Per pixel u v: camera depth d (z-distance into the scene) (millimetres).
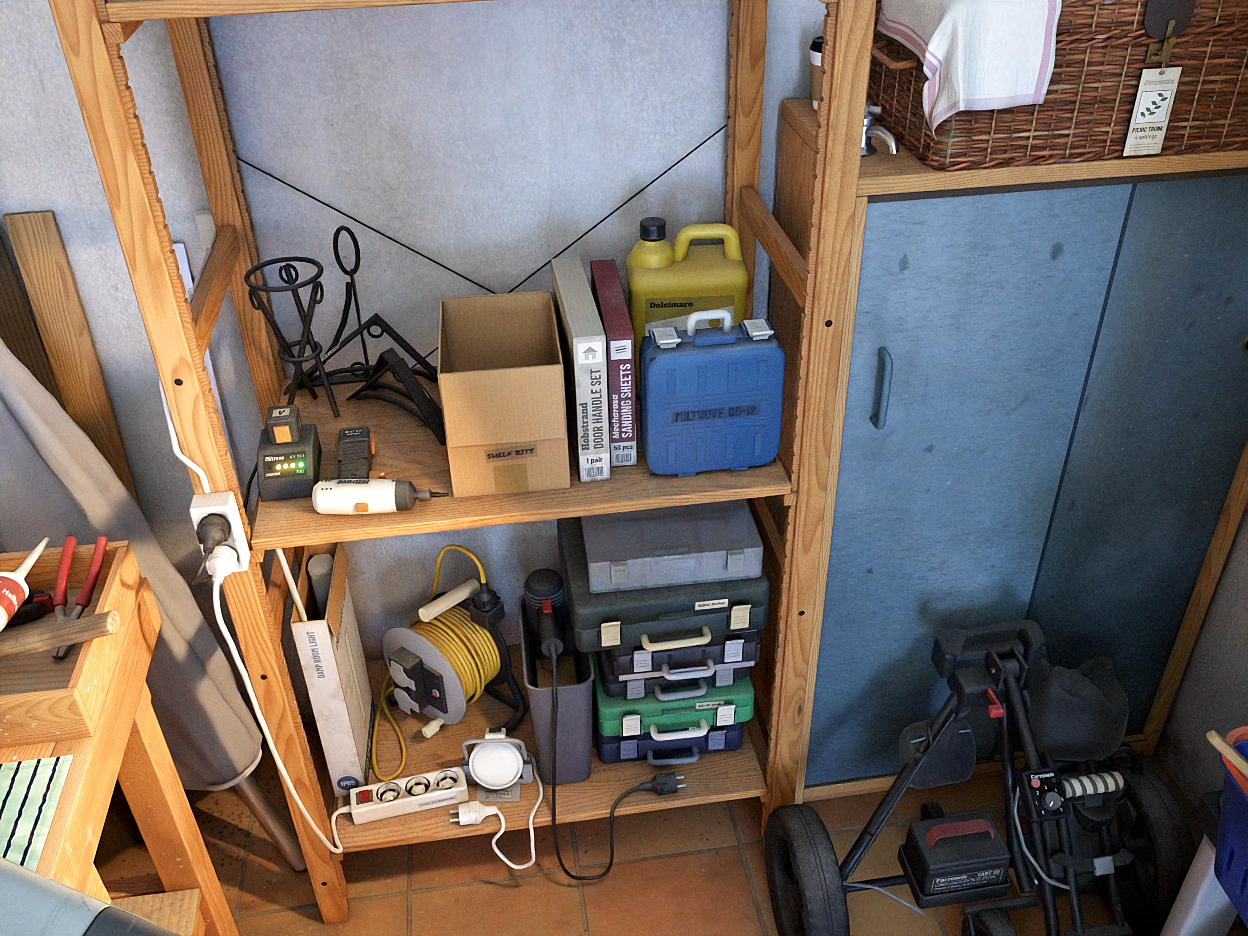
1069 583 2038
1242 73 1500
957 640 1862
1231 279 1712
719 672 1964
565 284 1642
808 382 1529
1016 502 1881
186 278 1823
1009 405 1762
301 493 1618
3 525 1677
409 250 1880
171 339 1353
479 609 1966
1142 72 1471
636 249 1736
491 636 2070
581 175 1850
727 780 2033
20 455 1665
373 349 1974
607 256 1938
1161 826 1846
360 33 1673
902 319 1642
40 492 1681
